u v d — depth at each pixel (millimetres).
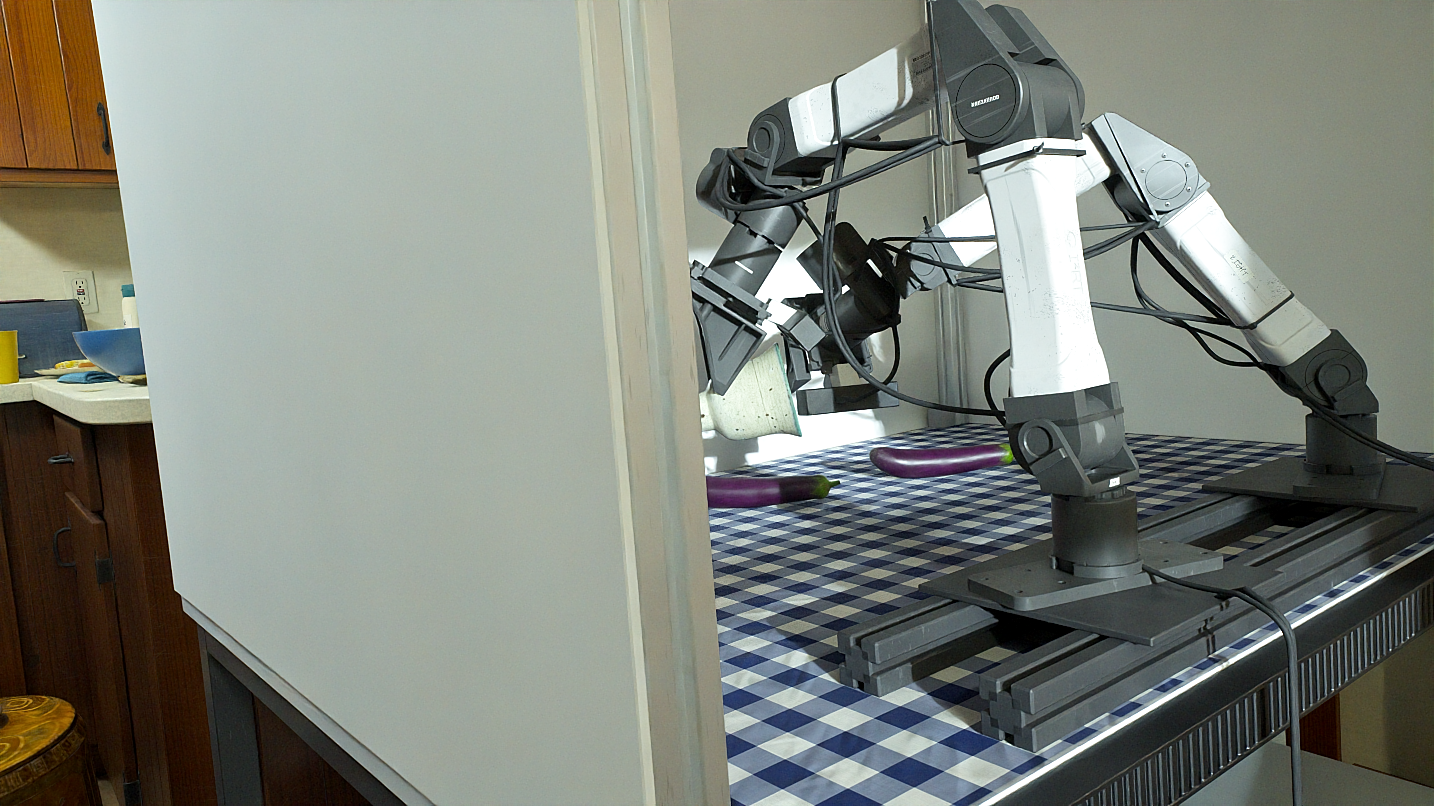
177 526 1125
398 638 634
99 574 1774
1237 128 1566
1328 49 1461
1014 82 763
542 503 467
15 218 2681
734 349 1015
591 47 401
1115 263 1742
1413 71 1388
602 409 417
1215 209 1058
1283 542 897
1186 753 653
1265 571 800
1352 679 810
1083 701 657
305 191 666
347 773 803
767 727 689
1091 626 709
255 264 775
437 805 615
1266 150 1538
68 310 2548
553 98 416
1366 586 903
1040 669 666
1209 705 685
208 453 971
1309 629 809
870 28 1865
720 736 452
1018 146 780
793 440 1780
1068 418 776
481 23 455
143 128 1007
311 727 867
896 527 1214
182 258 953
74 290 2755
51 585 2253
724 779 455
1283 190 1526
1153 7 1643
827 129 930
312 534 747
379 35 543
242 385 847
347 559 693
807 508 1353
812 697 733
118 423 1429
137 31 971
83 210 2767
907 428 1967
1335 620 824
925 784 598
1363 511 988
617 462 414
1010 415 814
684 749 451
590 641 447
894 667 735
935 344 2010
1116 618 717
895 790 593
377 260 586
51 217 2726
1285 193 1525
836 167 931
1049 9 1782
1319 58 1471
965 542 1124
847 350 988
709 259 1651
